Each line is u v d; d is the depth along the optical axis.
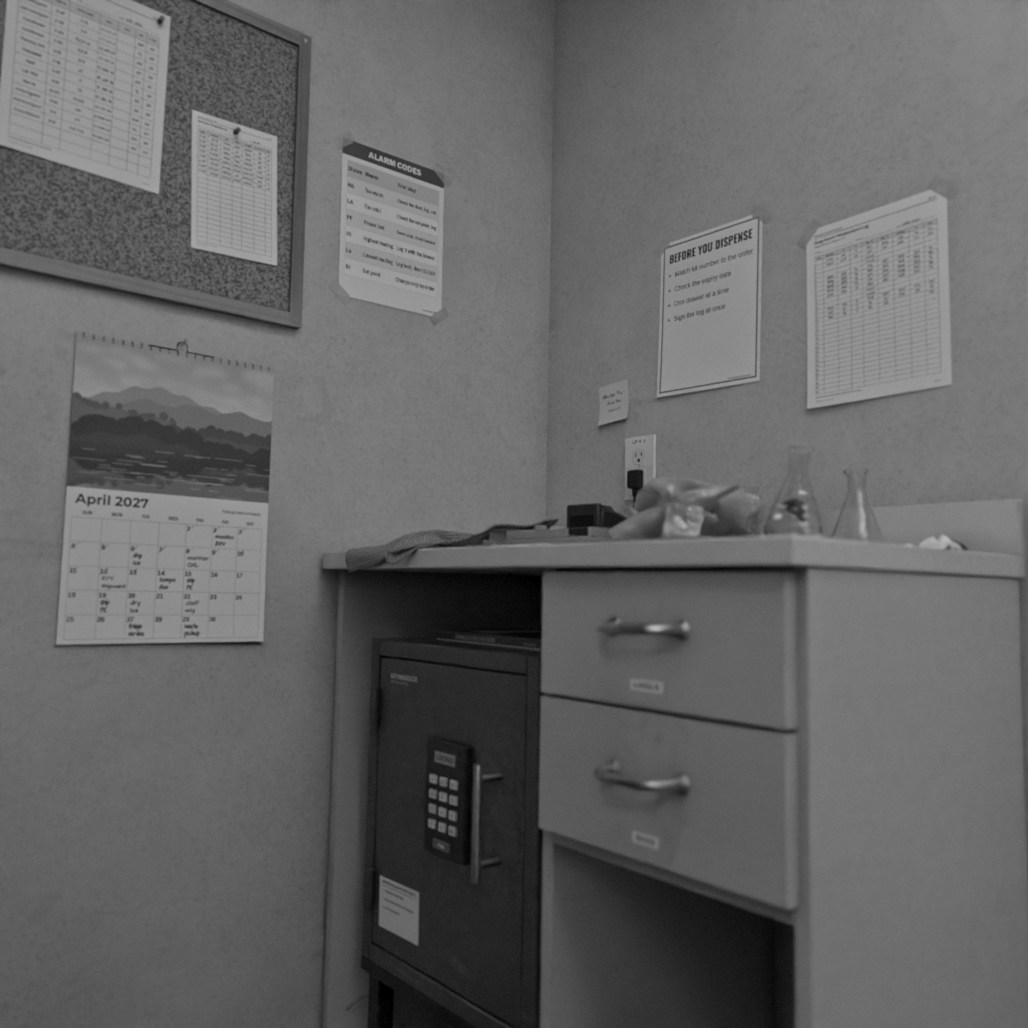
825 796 0.853
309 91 1.553
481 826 1.200
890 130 1.334
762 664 0.864
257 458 1.472
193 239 1.418
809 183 1.433
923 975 0.946
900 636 0.953
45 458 1.280
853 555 0.896
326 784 1.526
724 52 1.583
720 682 0.900
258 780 1.452
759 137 1.513
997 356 1.196
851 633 0.895
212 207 1.440
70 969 1.271
